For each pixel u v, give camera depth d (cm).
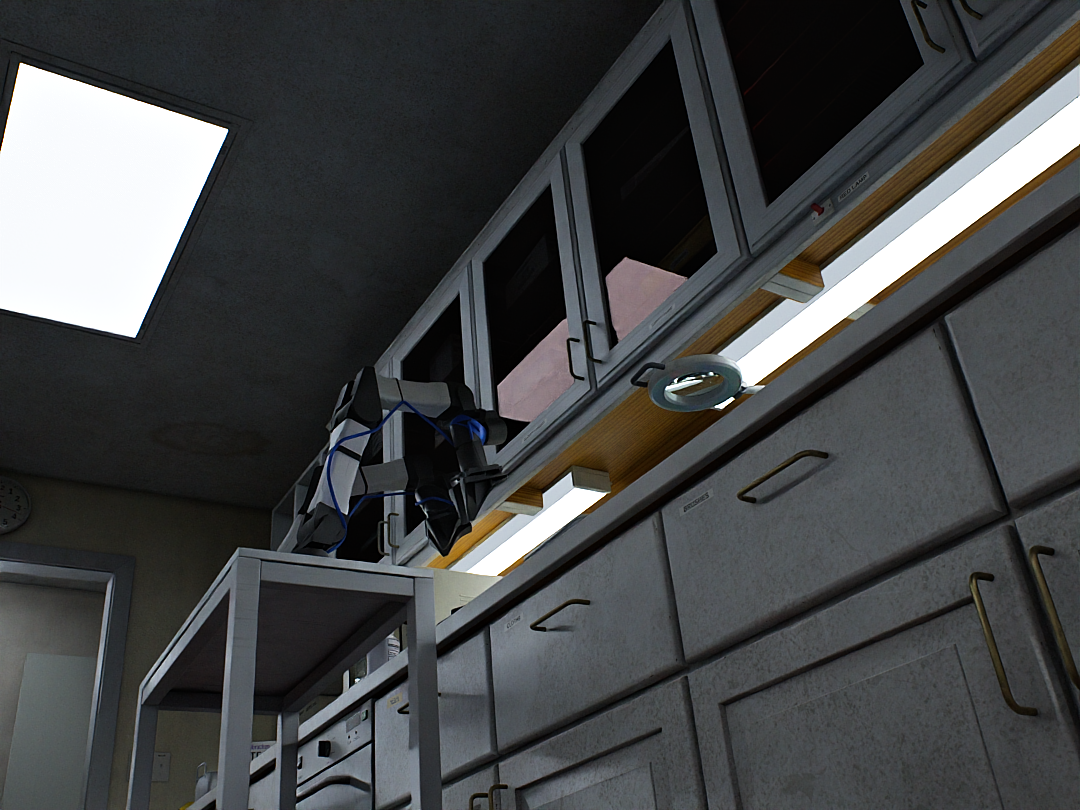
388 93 291.4
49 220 323.7
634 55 244.2
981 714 99.3
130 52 272.2
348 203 328.3
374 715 222.3
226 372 404.2
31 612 558.3
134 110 289.1
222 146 302.6
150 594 462.3
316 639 194.4
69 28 264.3
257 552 160.5
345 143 306.2
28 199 315.2
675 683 138.2
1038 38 148.5
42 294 354.4
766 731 122.3
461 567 302.4
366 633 186.8
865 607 113.3
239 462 466.9
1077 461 95.5
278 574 160.6
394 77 286.7
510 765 169.6
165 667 193.9
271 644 194.7
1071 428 96.6
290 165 312.0
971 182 172.4
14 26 262.4
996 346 105.4
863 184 173.0
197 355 392.7
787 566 124.6
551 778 160.4
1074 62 158.1
